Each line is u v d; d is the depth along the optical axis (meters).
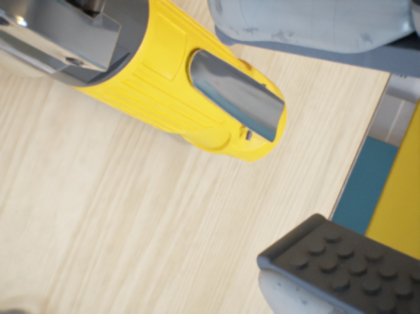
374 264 0.119
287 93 0.383
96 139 0.291
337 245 0.124
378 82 0.455
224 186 0.368
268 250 0.125
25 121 0.262
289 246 0.126
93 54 0.188
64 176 0.285
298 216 0.436
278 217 0.418
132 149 0.309
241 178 0.377
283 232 0.429
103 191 0.304
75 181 0.290
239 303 0.418
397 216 0.792
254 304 0.431
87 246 0.308
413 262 0.117
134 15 0.213
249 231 0.400
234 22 0.101
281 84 0.376
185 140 0.333
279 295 0.122
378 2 0.083
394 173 0.801
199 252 0.371
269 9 0.095
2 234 0.271
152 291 0.352
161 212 0.337
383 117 2.111
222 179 0.365
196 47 0.245
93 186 0.299
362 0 0.084
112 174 0.305
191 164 0.342
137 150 0.311
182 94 0.247
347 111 0.438
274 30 0.096
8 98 0.253
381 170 1.568
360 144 0.467
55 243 0.293
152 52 0.225
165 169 0.329
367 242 0.124
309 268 0.120
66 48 0.179
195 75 0.242
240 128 0.291
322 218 0.131
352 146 0.458
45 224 0.286
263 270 0.125
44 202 0.282
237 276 0.406
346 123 0.442
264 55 0.357
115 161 0.303
